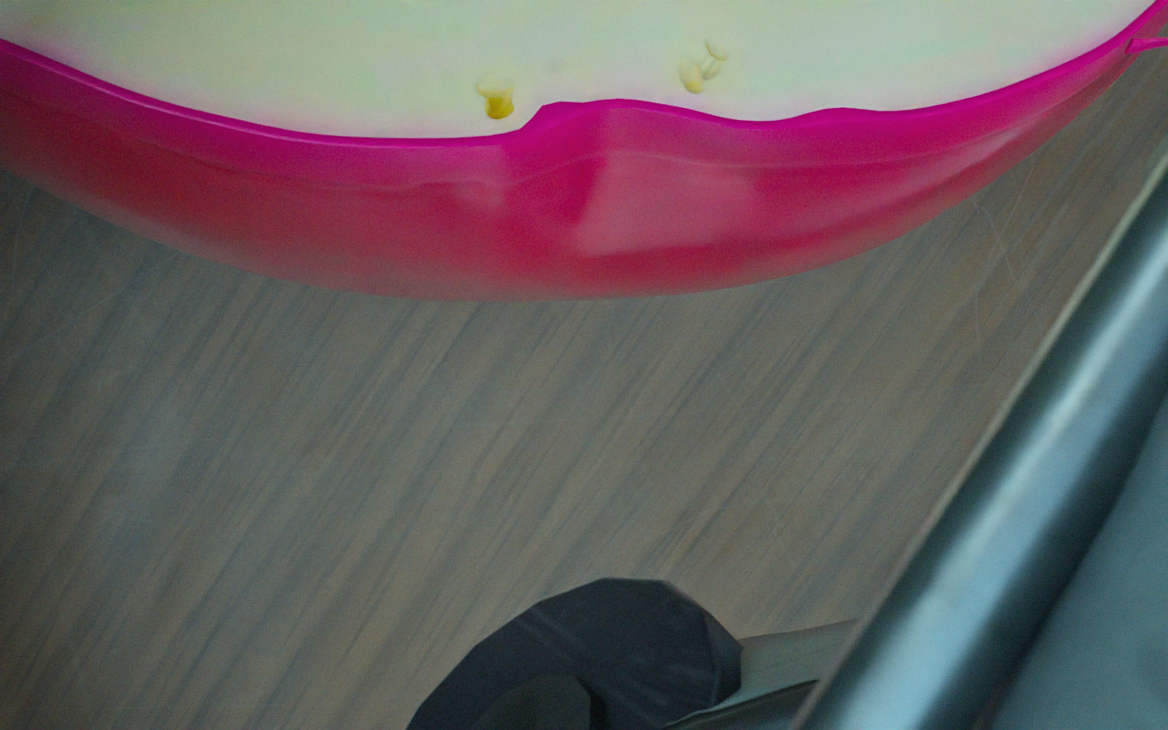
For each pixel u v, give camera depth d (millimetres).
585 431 200
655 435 202
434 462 198
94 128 130
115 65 125
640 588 67
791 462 206
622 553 206
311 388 192
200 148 128
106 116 128
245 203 135
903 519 211
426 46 130
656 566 207
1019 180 200
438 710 69
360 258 144
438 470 198
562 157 133
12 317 183
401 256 142
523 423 198
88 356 186
